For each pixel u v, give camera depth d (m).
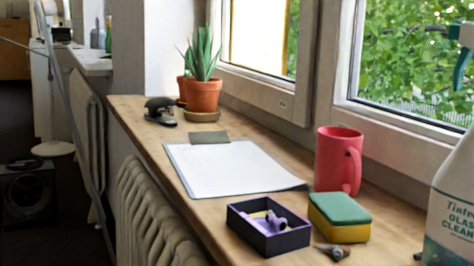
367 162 0.850
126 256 1.277
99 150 2.566
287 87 1.085
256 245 0.567
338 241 0.595
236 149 0.983
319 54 0.976
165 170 0.842
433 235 0.517
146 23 1.520
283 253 0.564
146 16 1.515
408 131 0.727
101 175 2.541
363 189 0.798
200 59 1.200
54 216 2.551
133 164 1.344
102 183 2.549
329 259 0.558
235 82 1.353
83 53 2.943
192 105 1.239
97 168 2.518
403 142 0.733
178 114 1.313
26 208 2.537
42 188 2.571
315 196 0.664
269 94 1.155
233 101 1.428
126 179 1.344
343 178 0.736
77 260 2.183
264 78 1.203
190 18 1.585
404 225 0.663
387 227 0.654
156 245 0.976
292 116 1.057
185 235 0.926
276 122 1.172
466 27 0.476
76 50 3.126
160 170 0.856
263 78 1.206
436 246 0.514
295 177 0.819
